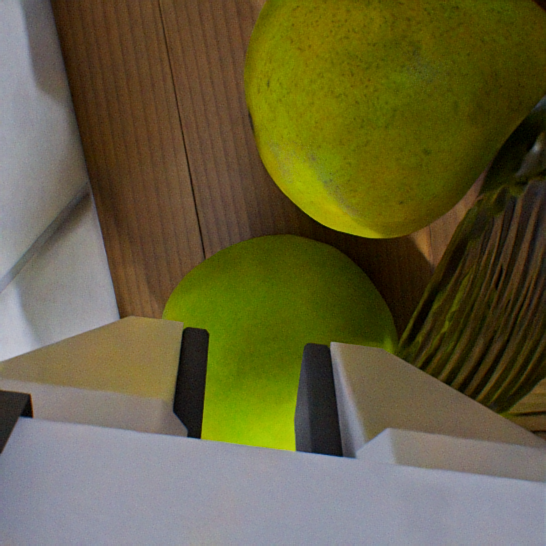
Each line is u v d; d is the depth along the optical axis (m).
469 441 0.076
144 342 0.098
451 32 0.334
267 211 0.441
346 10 0.332
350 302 0.404
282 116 0.342
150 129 0.443
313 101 0.334
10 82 0.413
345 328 0.400
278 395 0.393
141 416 0.073
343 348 0.105
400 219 0.349
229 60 0.419
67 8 0.431
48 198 0.437
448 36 0.334
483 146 0.347
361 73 0.329
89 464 0.054
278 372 0.392
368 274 0.439
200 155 0.440
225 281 0.402
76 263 0.455
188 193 0.450
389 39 0.329
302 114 0.337
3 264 0.417
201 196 0.448
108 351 0.094
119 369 0.089
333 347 0.104
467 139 0.339
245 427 0.396
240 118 0.427
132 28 0.426
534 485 0.058
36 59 0.424
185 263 0.465
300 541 0.051
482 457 0.074
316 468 0.056
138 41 0.428
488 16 0.345
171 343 0.098
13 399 0.057
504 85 0.346
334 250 0.418
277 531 0.051
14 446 0.054
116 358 0.092
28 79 0.421
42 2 0.425
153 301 0.479
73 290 0.454
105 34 0.431
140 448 0.056
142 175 0.453
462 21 0.337
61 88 0.438
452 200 0.354
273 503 0.053
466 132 0.338
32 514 0.050
